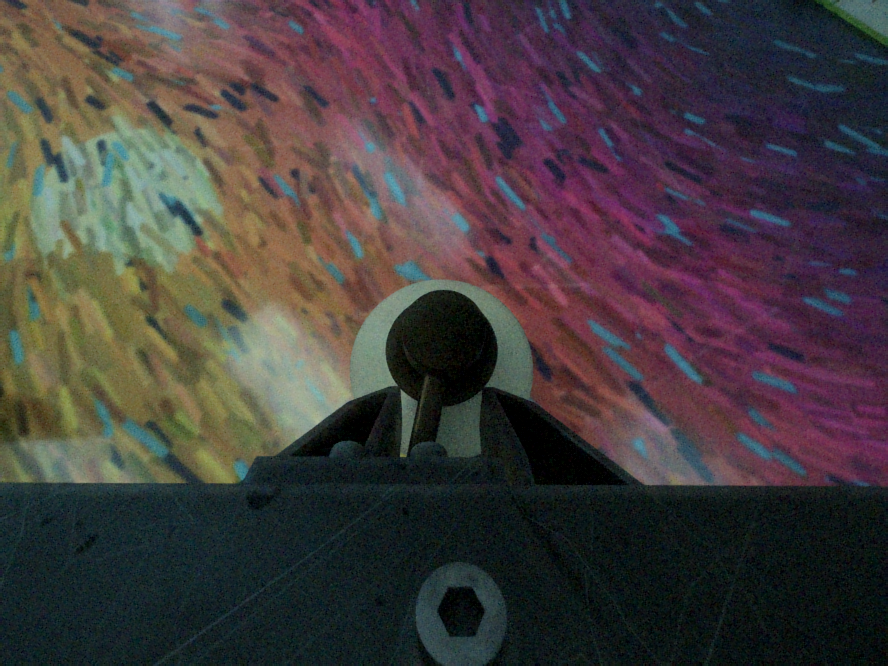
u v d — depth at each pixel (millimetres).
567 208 281
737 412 245
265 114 299
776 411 246
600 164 291
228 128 295
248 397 244
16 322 254
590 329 258
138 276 264
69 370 247
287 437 238
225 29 321
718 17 331
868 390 250
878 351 257
